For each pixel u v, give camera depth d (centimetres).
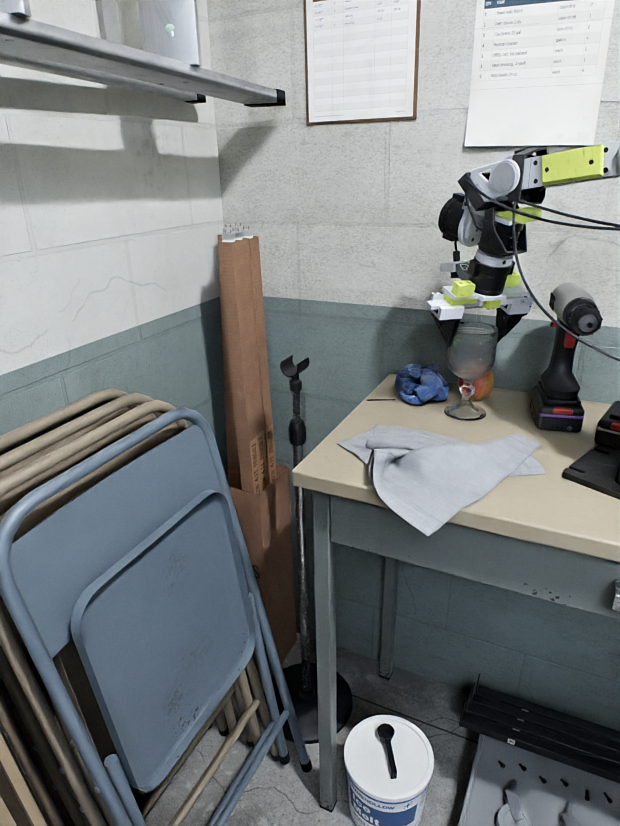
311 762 133.1
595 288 99.7
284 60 108.5
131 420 92.7
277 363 136.9
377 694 150.5
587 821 111.2
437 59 96.8
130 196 101.6
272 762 133.3
